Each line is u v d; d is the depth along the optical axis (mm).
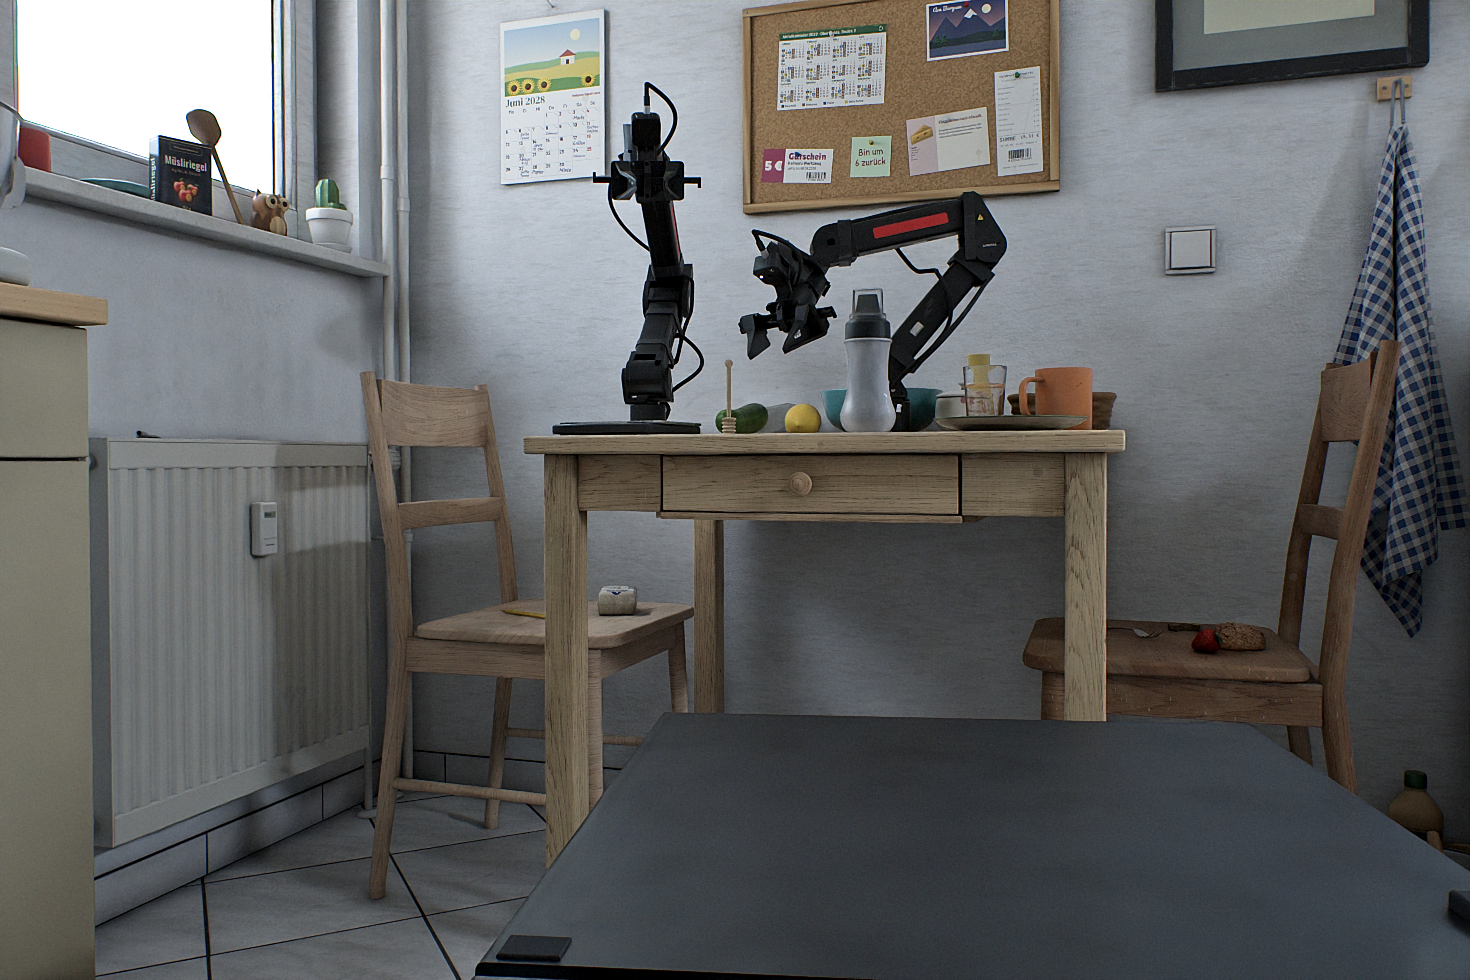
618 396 2300
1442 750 1849
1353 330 1878
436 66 2420
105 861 1736
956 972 464
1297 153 1900
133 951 1628
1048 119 2015
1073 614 1357
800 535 2185
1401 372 1772
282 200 2110
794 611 2191
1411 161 1813
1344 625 1393
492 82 2378
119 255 1757
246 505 1885
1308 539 1717
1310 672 1489
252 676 1894
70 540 1242
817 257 1781
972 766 774
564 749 1575
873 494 1443
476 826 2178
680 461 1526
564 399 2339
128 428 1775
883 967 469
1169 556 1975
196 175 1867
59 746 1230
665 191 1738
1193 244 1944
